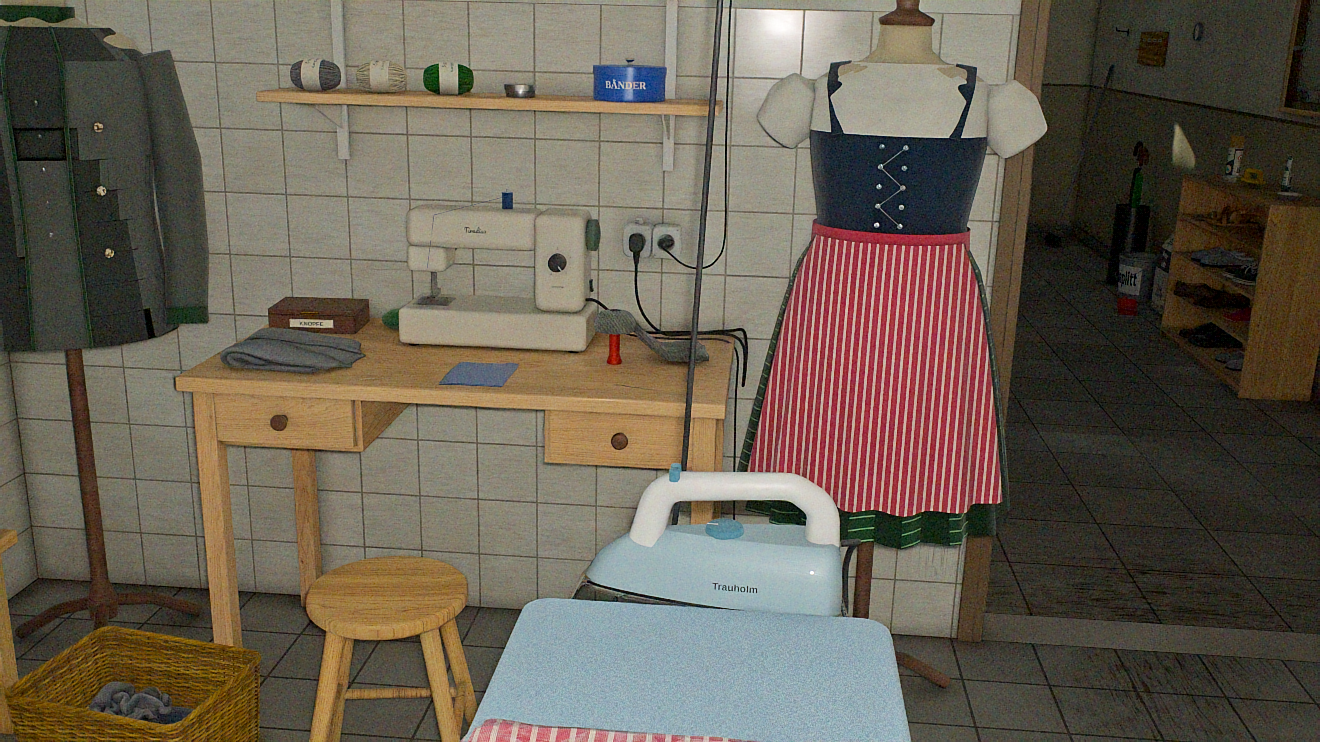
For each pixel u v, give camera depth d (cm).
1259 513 384.3
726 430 290.4
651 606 123.7
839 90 228.3
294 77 263.1
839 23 262.3
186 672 251.7
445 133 276.8
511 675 109.9
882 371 228.0
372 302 289.6
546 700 106.0
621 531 300.2
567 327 260.6
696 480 126.1
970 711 267.7
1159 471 419.3
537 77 271.4
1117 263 728.5
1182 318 608.6
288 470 303.9
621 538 129.7
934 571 295.5
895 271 228.0
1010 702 271.7
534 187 278.3
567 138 274.6
